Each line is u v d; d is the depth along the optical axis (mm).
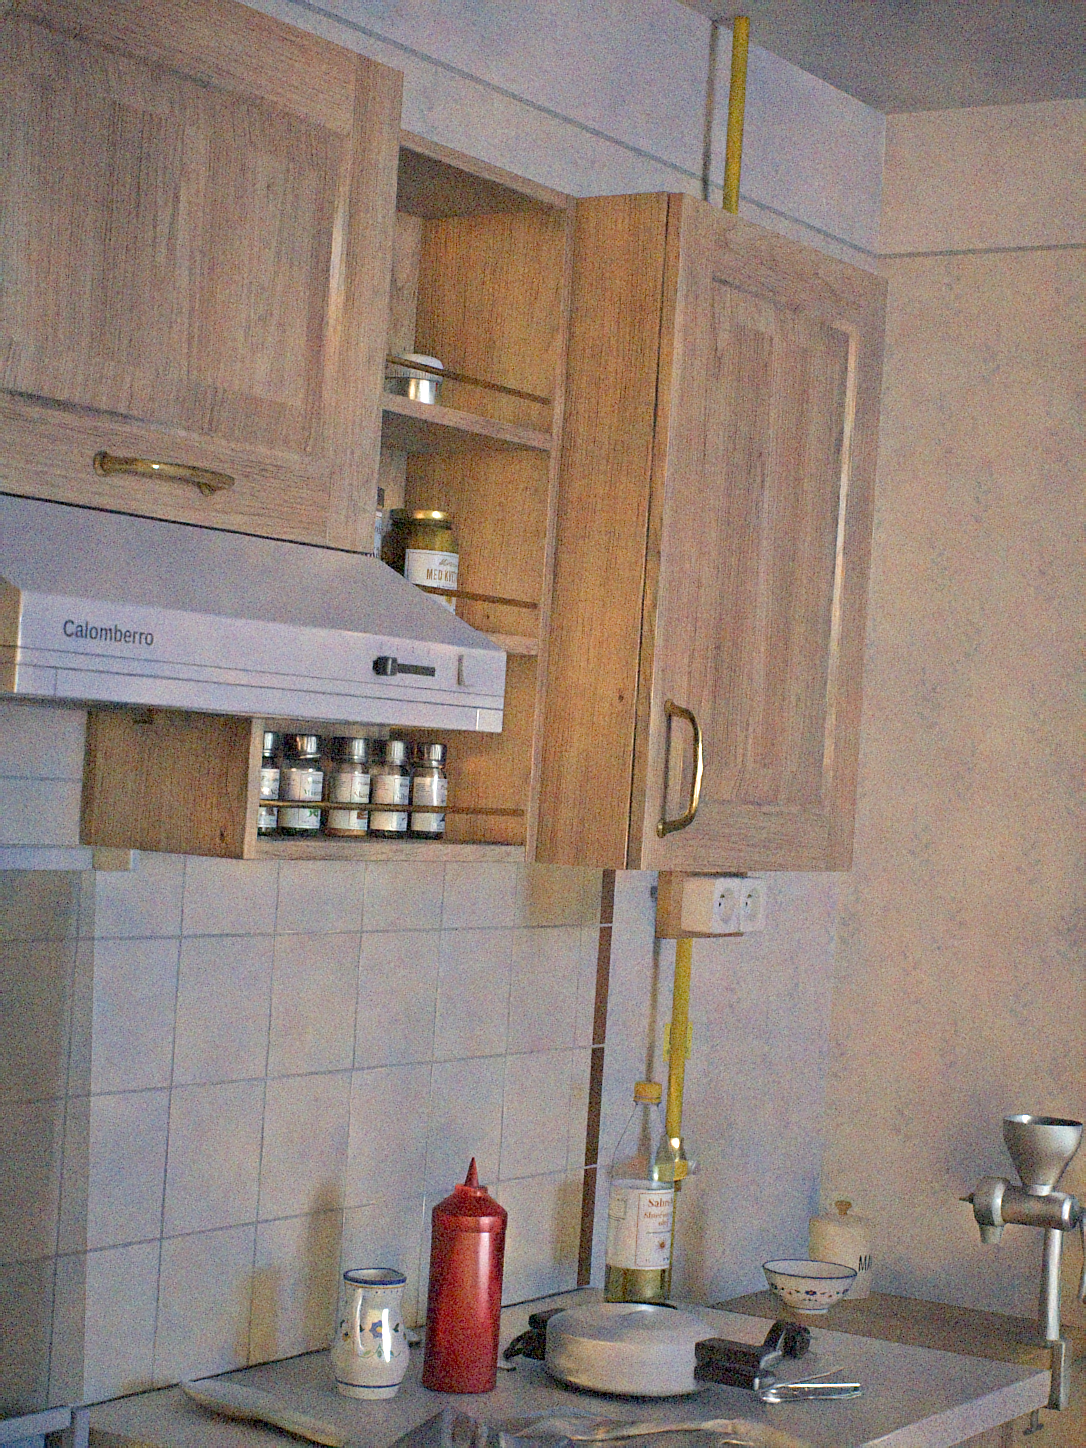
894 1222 3920
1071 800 3801
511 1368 2923
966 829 3886
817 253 3110
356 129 2373
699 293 2888
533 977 3289
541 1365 2957
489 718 2323
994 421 3890
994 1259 3833
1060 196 3850
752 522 3012
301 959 2903
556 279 2906
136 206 2141
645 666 2851
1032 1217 3243
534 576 2905
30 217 2042
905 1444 2774
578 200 2920
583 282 2912
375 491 2421
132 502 2152
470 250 2969
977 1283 3846
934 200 3956
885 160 4002
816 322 3133
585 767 2884
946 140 3950
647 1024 3543
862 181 3950
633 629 2859
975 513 3900
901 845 3940
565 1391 2840
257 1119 2852
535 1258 3323
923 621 3937
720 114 3593
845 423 3204
